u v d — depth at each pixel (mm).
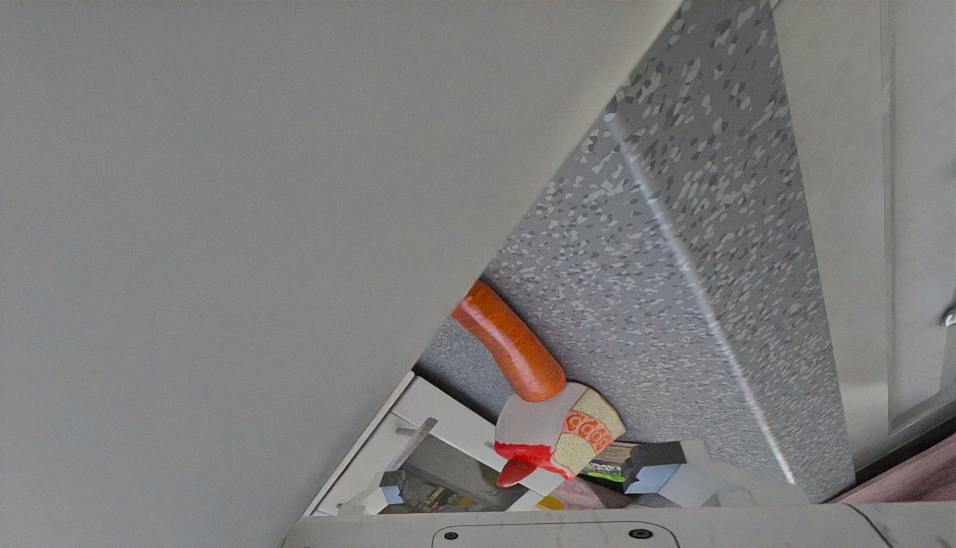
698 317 138
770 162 103
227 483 75
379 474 161
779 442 205
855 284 153
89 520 74
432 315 61
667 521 82
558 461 264
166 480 71
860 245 140
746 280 128
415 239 52
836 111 107
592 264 134
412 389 312
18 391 54
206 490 75
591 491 439
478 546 102
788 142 100
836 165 117
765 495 82
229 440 68
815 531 68
